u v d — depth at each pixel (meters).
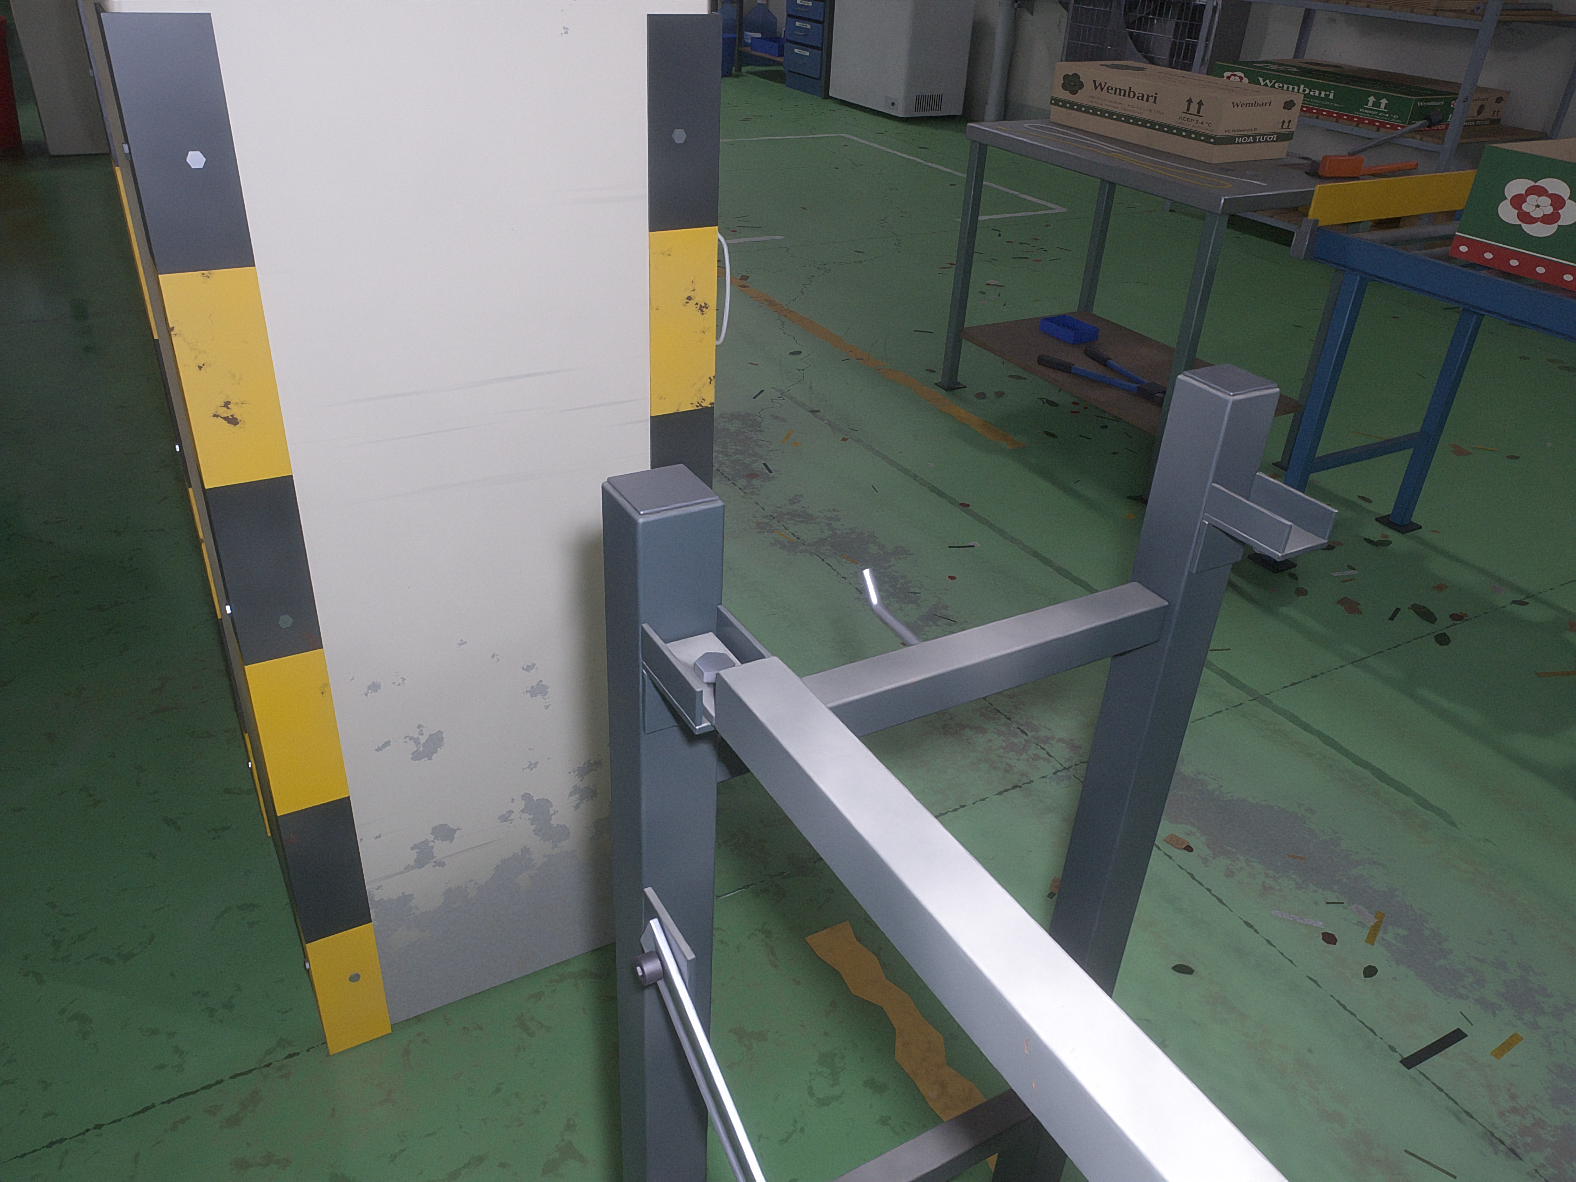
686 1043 0.495
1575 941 1.721
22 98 6.829
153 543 2.509
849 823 0.344
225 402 1.032
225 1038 1.467
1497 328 4.343
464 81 1.011
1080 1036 0.282
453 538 1.208
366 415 1.104
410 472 1.152
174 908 1.644
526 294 1.126
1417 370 3.889
